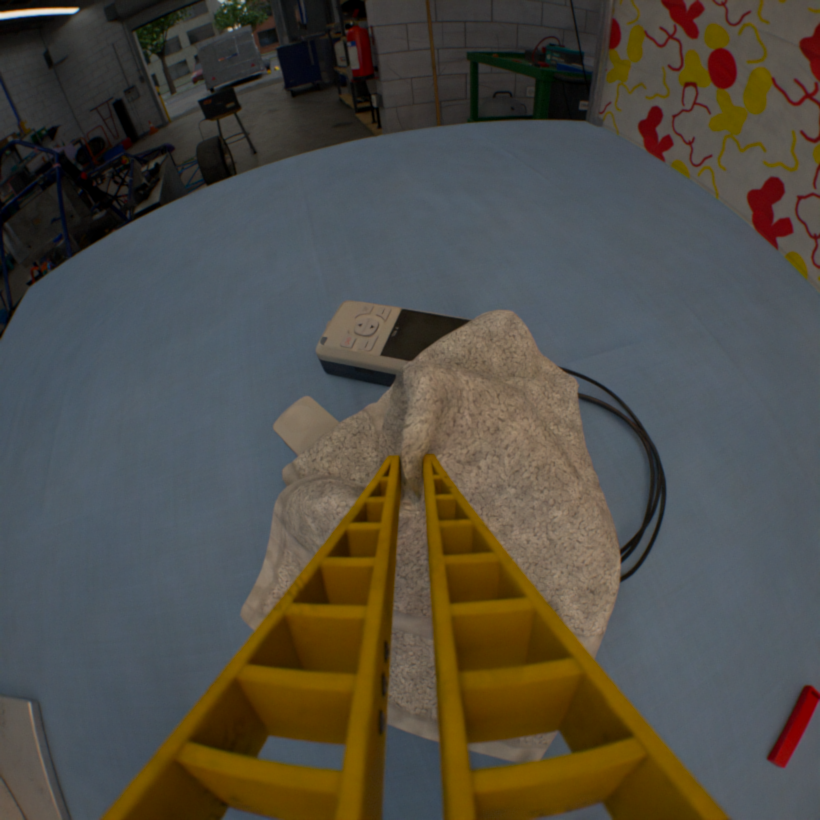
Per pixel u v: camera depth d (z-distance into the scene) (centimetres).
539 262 32.4
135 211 144.6
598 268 31.7
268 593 18.9
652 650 15.8
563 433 21.2
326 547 7.0
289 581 18.7
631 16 33.3
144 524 21.8
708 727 12.5
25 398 30.3
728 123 31.9
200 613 18.7
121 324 34.0
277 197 44.6
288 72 394.3
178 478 23.6
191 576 19.9
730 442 21.6
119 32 316.5
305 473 19.1
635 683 15.0
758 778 9.1
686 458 21.5
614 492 20.9
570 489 14.8
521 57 111.6
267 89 557.0
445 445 13.1
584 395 23.5
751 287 30.3
